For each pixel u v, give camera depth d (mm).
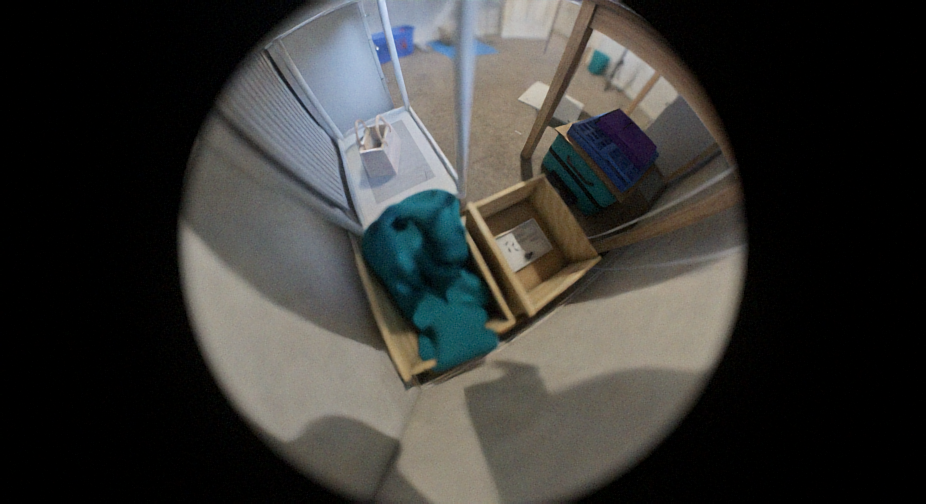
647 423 75
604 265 598
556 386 241
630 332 238
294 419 110
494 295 468
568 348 326
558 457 108
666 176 798
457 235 425
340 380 241
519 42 1427
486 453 163
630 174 485
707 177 394
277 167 272
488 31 1433
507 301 577
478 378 403
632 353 193
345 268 476
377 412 262
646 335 200
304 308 260
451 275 476
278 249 253
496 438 188
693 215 244
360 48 435
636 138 501
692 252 245
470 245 474
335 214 368
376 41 939
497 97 986
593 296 471
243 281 152
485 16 1222
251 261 180
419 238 432
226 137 91
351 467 114
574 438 125
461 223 420
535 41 1502
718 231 184
